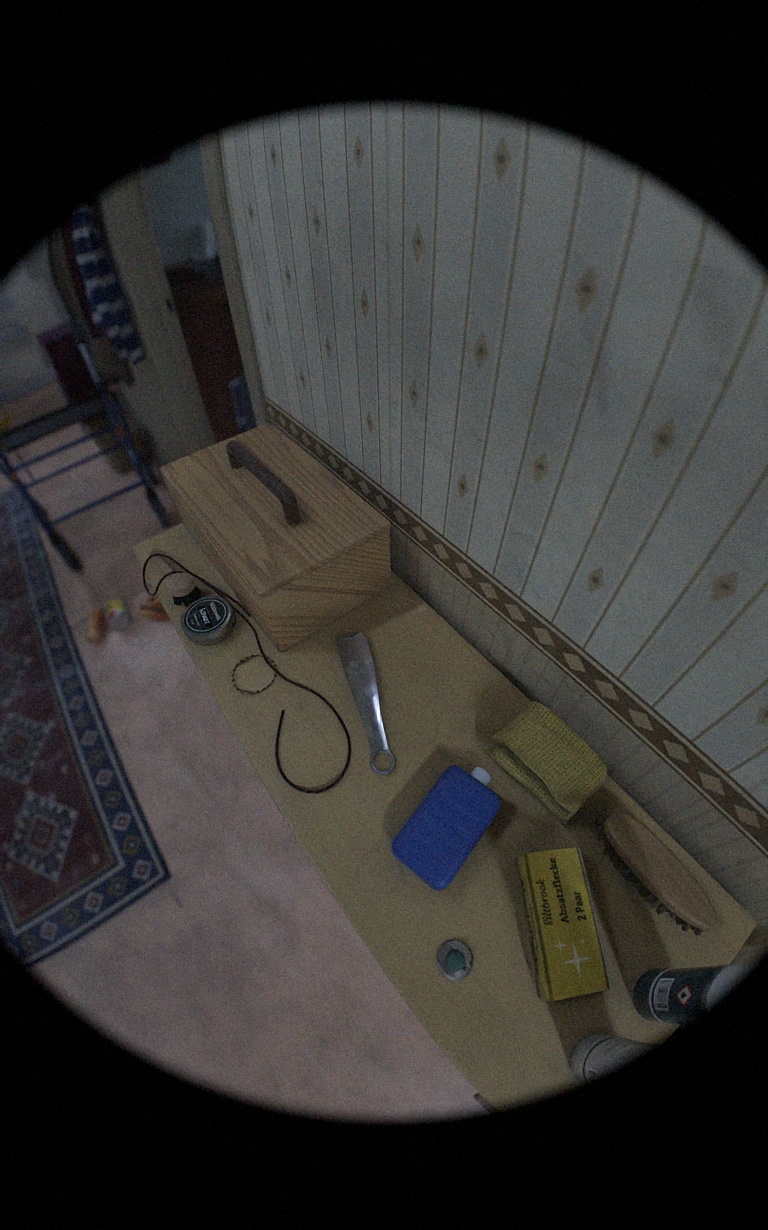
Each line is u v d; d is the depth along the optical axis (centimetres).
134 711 155.2
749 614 29.3
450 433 46.0
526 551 45.6
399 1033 98.9
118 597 188.8
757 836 37.0
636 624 38.5
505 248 30.2
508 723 54.4
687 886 39.3
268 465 66.8
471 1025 35.7
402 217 35.7
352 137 34.0
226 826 131.4
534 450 38.3
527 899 40.7
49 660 168.0
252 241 57.1
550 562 43.6
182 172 290.2
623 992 36.5
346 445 65.6
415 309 40.7
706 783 39.9
